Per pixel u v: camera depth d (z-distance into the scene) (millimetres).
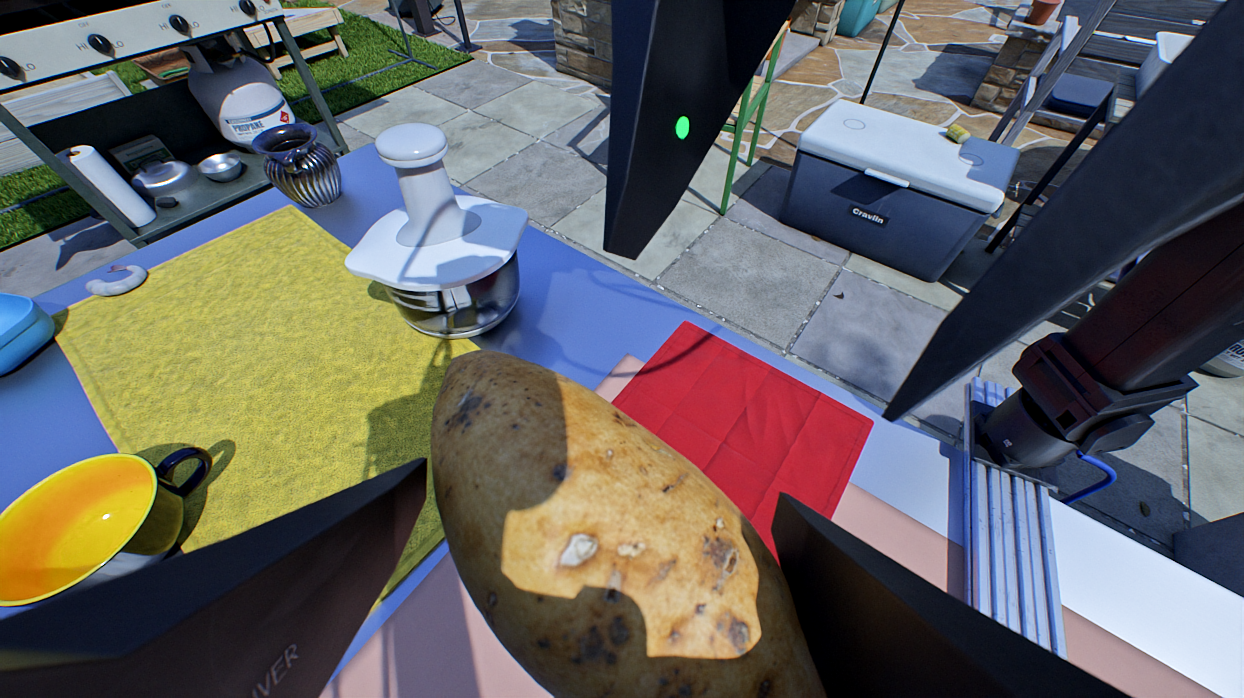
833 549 81
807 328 1735
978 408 456
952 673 58
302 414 470
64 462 439
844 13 3565
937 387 59
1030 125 2766
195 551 58
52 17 1457
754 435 463
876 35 3694
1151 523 1294
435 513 409
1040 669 55
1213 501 1335
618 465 85
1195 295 250
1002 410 414
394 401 480
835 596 80
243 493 418
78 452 446
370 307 563
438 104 2861
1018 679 53
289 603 61
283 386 491
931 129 1843
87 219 2106
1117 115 1259
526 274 609
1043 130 2729
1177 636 359
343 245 636
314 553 64
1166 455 1424
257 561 57
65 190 2235
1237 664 348
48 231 2079
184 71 3067
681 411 479
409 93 2953
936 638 60
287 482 425
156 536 350
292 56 1886
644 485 84
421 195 430
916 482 435
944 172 1645
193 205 1883
